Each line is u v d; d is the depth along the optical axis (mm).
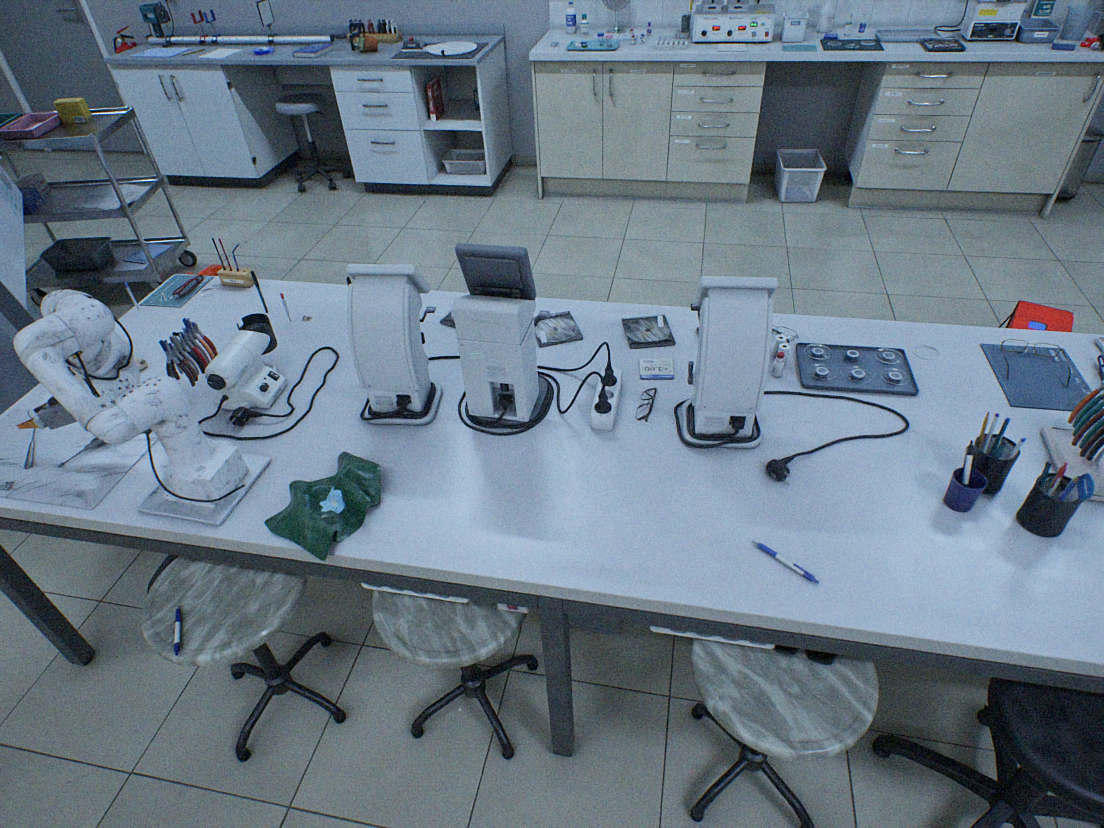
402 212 4436
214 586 1624
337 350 1914
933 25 3936
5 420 1737
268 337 1793
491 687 1943
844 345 1801
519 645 2039
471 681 1823
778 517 1387
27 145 3131
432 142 4496
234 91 4430
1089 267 3532
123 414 1285
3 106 5505
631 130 4094
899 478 1453
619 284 3616
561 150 4255
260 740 1858
